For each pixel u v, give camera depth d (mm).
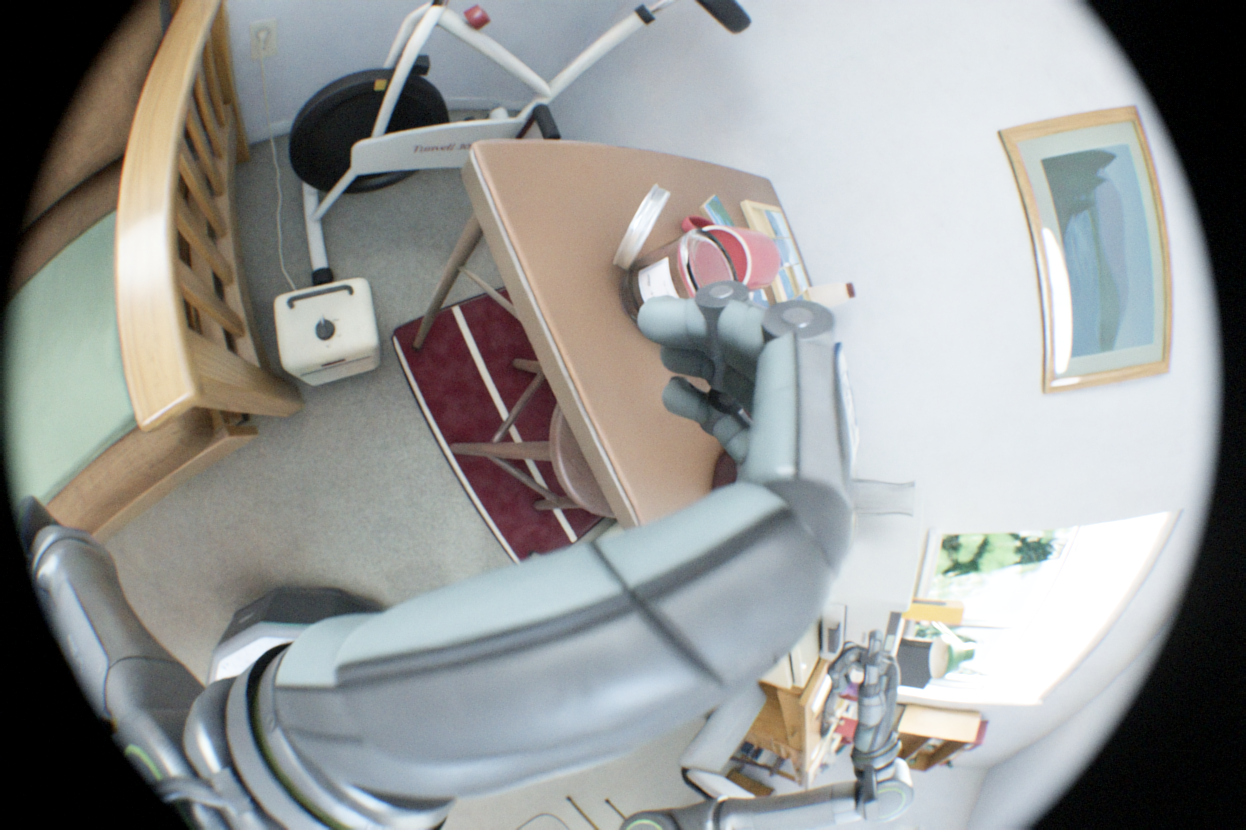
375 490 666
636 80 762
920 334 583
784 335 59
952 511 619
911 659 630
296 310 407
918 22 215
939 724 579
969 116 271
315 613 388
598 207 280
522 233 228
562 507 792
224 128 251
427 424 772
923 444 657
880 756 133
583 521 1029
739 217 477
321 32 289
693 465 320
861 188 546
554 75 908
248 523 433
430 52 562
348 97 331
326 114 341
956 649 381
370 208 699
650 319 90
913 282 551
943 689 713
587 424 251
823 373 52
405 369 747
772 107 581
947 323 520
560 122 1032
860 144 493
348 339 470
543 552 923
